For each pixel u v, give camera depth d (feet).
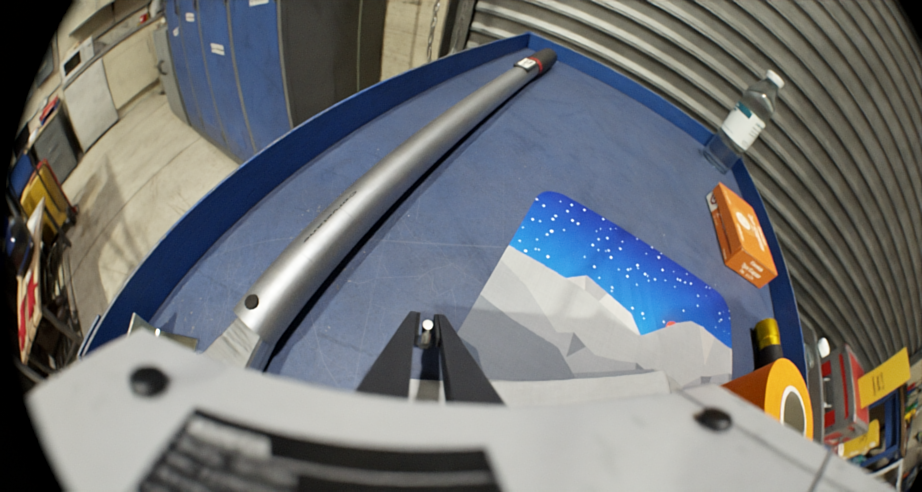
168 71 3.019
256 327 0.340
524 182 0.794
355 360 0.442
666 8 1.758
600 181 0.897
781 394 0.331
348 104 0.677
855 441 1.345
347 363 0.435
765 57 1.521
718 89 2.056
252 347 0.342
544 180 0.821
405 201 0.658
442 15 2.512
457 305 0.545
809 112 1.534
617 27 2.156
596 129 1.127
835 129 1.373
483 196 0.724
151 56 3.685
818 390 1.594
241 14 1.634
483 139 0.870
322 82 2.570
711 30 1.692
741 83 1.861
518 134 0.936
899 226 1.056
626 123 1.283
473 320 0.531
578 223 0.745
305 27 1.902
